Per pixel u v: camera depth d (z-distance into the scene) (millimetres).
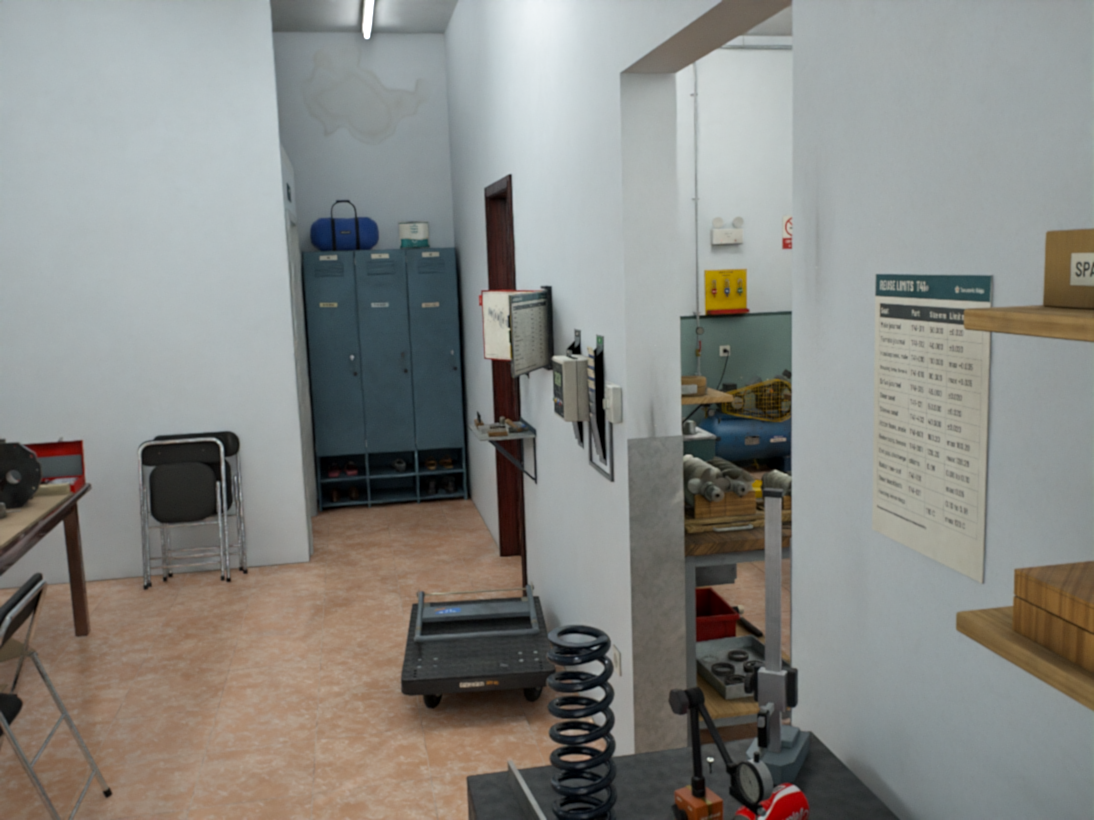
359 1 6564
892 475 1613
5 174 5552
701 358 8301
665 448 3204
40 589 3259
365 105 7513
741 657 3923
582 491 3871
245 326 5910
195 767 3661
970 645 1439
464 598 5406
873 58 1598
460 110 6876
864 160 1645
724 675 3792
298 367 6152
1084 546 1200
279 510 6095
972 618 991
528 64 4401
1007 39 1279
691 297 8213
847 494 1773
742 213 8200
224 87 5710
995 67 1306
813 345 1867
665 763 1745
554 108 3937
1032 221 1254
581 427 3779
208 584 5800
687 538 3420
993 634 954
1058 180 1204
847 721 1827
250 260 5865
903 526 1589
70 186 5624
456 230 7573
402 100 7560
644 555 3240
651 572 3253
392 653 4674
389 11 6849
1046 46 1210
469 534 6679
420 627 4295
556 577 4503
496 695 4182
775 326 8390
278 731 3924
